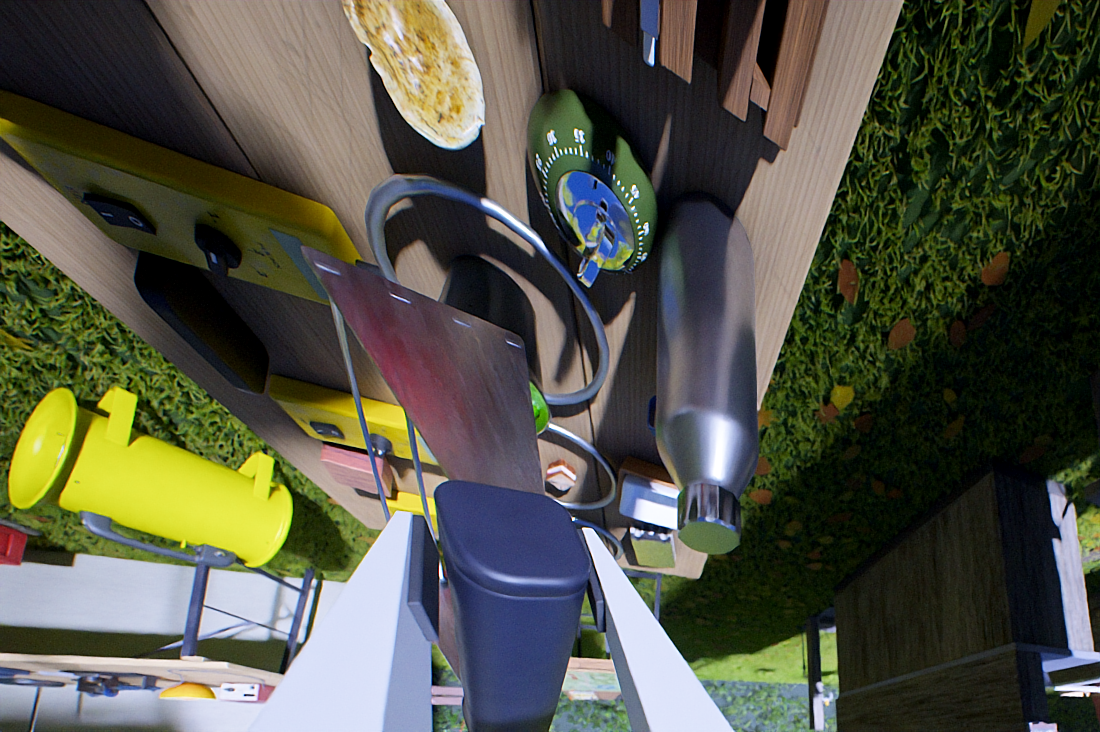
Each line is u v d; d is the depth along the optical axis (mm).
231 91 240
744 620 3364
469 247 317
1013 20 598
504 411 94
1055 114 700
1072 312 1033
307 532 1810
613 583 90
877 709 2183
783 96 227
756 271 340
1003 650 1456
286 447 508
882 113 695
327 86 239
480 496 78
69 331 970
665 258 291
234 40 223
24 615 1849
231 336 351
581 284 345
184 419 1249
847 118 259
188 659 1585
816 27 206
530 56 232
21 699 1817
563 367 417
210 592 2122
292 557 2055
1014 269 925
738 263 297
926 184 786
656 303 361
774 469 1567
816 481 1631
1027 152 748
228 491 1289
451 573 78
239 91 240
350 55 229
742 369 287
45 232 299
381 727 51
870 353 1121
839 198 787
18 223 293
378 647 59
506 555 75
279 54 228
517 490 84
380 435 460
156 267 298
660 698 71
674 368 272
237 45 225
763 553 2245
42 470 1143
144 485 1149
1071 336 1094
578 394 432
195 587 1631
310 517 1720
